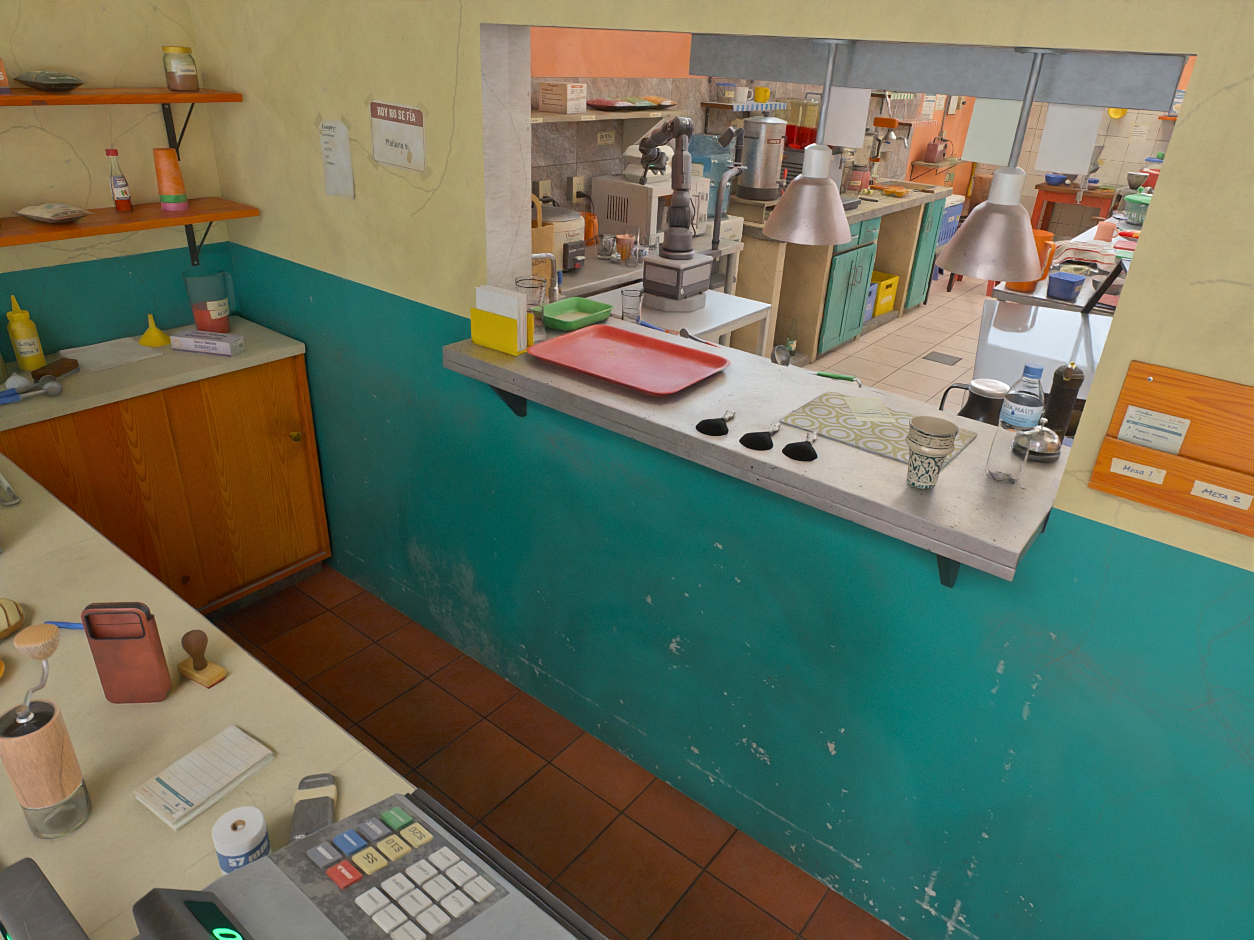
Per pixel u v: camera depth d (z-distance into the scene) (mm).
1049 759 1477
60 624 1217
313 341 2547
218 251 2648
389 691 2434
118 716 1073
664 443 1595
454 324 2102
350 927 669
